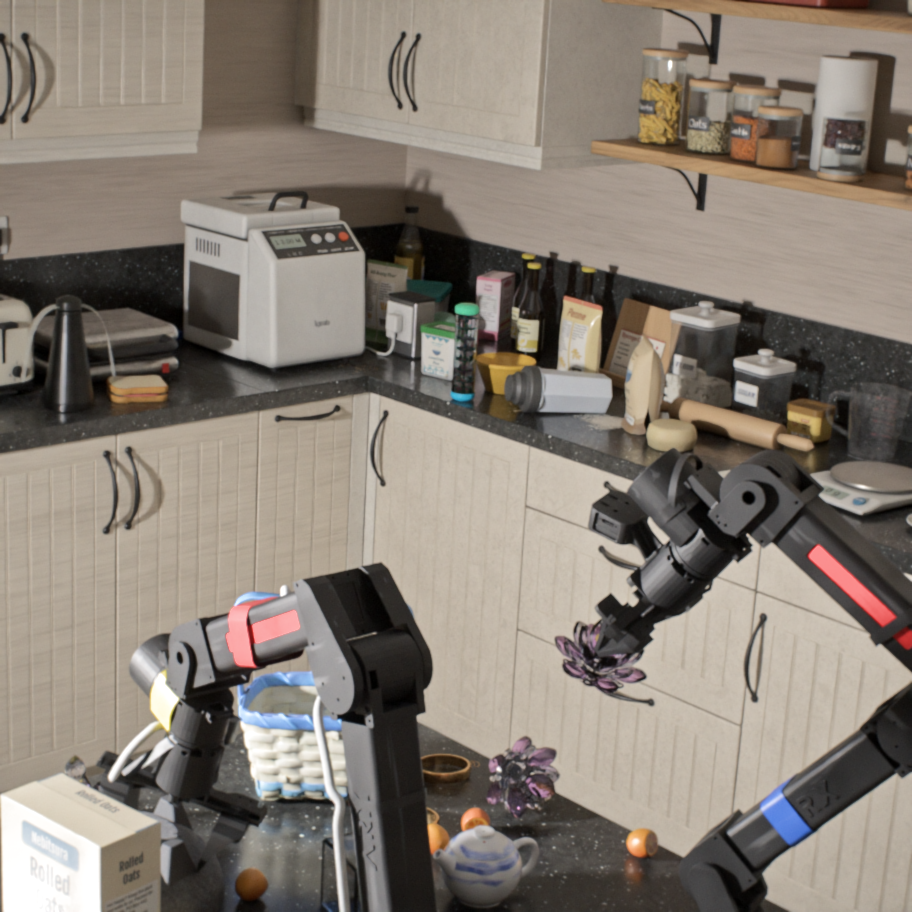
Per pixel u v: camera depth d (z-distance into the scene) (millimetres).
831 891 3416
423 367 4173
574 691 3839
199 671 1760
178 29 3883
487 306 4530
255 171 4566
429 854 1609
